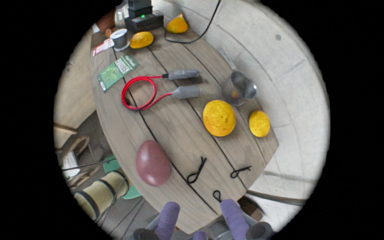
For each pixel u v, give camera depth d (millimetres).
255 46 176
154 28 246
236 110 243
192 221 164
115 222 579
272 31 110
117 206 668
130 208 707
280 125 239
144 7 161
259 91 255
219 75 256
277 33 104
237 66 269
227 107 198
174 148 195
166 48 241
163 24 252
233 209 50
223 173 205
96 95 174
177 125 205
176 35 263
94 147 755
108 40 205
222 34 225
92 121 799
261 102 269
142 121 191
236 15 143
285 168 268
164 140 194
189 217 166
